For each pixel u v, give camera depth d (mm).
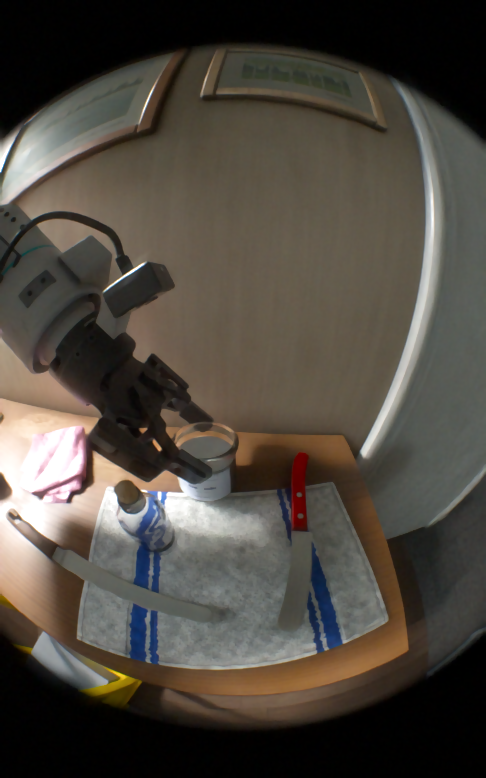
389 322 233
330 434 332
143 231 185
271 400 299
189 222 184
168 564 146
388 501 487
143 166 137
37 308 96
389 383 280
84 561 121
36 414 301
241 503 217
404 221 160
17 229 72
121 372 166
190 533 180
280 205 172
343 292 220
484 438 375
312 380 281
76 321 128
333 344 254
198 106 85
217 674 51
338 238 187
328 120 92
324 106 71
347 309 230
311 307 232
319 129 105
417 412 312
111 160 122
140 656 53
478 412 316
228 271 214
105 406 143
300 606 111
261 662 64
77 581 102
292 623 96
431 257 167
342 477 253
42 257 96
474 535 537
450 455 394
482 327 214
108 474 231
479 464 460
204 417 239
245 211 178
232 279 219
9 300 82
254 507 213
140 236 188
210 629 94
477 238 133
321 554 161
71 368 124
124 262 118
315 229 184
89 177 130
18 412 293
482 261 152
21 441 234
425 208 140
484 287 175
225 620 103
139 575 130
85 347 127
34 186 102
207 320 243
